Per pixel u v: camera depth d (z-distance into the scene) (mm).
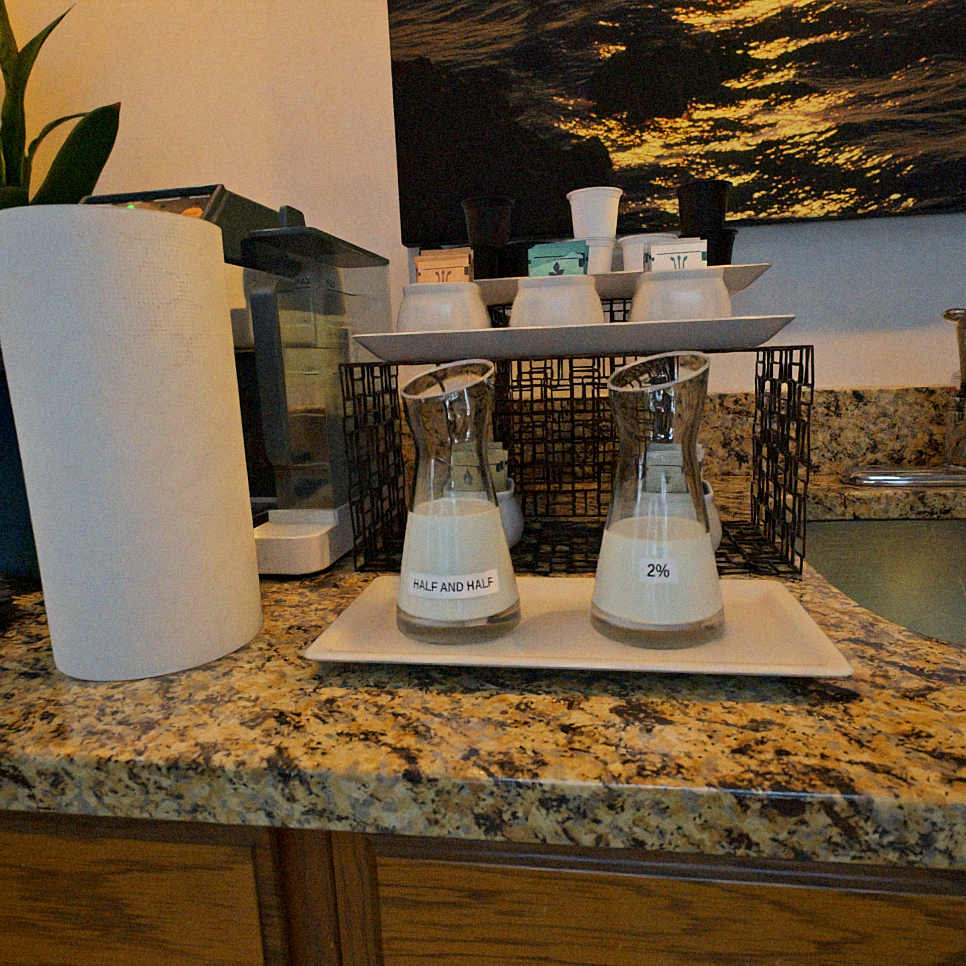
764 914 270
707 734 276
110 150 761
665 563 336
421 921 293
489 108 774
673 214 769
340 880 318
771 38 723
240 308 494
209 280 350
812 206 747
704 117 746
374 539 552
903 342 796
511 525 519
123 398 322
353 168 844
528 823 255
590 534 575
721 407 809
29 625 426
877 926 264
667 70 742
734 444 816
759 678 320
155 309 324
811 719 284
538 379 803
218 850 301
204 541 353
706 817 245
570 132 767
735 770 251
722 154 750
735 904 271
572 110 763
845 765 252
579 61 752
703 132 749
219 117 855
